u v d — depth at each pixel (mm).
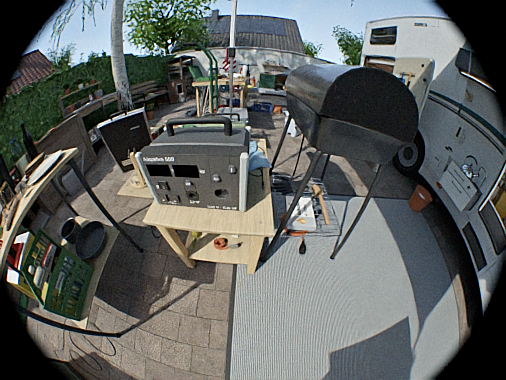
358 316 551
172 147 361
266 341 509
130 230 896
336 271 784
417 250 803
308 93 366
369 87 240
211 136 410
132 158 1017
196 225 428
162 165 357
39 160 217
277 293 703
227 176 379
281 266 821
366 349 377
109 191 1149
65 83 812
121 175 1335
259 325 574
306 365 389
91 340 256
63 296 191
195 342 478
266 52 4191
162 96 3610
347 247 904
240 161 346
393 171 1778
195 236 742
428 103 899
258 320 593
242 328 559
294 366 394
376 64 1828
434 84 668
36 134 586
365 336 444
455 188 501
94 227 572
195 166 359
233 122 684
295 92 487
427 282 556
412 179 1698
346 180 1473
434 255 714
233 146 370
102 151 1757
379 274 726
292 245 925
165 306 591
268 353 459
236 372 375
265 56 4306
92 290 351
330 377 303
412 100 222
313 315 601
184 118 377
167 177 386
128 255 760
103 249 512
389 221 1066
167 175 380
